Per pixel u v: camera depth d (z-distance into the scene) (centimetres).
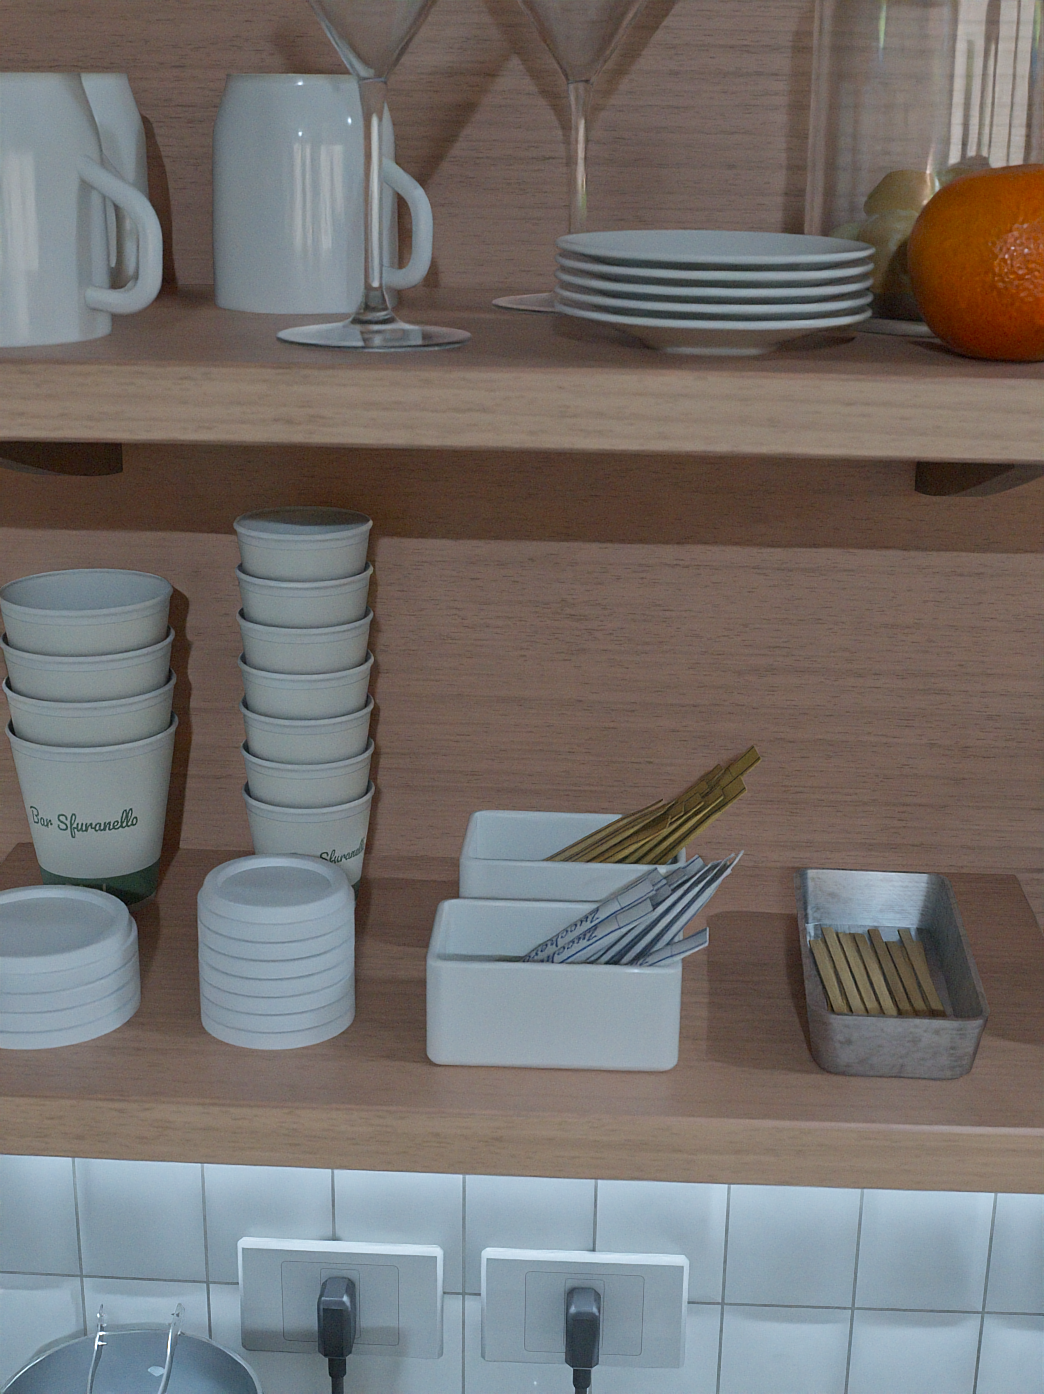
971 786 102.2
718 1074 82.1
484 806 103.8
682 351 74.0
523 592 100.2
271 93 82.5
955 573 98.8
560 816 97.4
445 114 93.4
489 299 91.0
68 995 83.1
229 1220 113.3
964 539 98.3
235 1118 79.5
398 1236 113.0
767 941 94.9
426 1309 113.4
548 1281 112.4
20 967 82.4
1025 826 102.7
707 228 94.4
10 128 71.7
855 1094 80.6
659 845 92.5
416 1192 112.1
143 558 100.7
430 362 70.9
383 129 84.7
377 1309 113.6
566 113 93.1
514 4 91.7
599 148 93.5
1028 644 99.7
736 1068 82.7
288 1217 113.0
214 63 93.2
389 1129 79.3
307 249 83.7
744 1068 82.7
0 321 73.3
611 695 101.6
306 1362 116.0
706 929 81.8
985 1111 79.4
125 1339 113.0
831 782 102.5
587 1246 113.1
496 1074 81.9
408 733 102.8
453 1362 115.8
